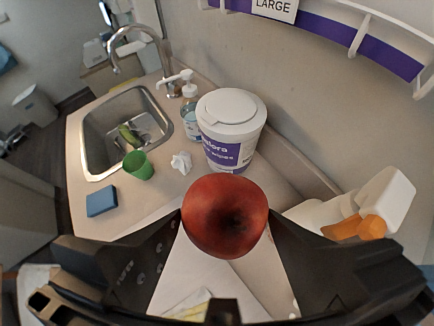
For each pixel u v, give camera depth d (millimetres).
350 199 118
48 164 1439
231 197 95
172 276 255
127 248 56
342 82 160
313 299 52
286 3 85
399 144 130
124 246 54
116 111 624
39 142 1663
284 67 222
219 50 327
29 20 1012
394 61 60
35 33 1169
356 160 195
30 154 1545
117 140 616
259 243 290
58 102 2022
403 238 158
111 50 319
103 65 1117
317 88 195
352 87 152
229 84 377
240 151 270
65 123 1840
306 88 211
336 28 78
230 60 318
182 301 225
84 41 1712
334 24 77
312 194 301
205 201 94
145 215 326
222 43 304
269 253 278
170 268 263
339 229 103
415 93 55
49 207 991
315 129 238
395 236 171
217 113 234
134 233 74
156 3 394
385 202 72
